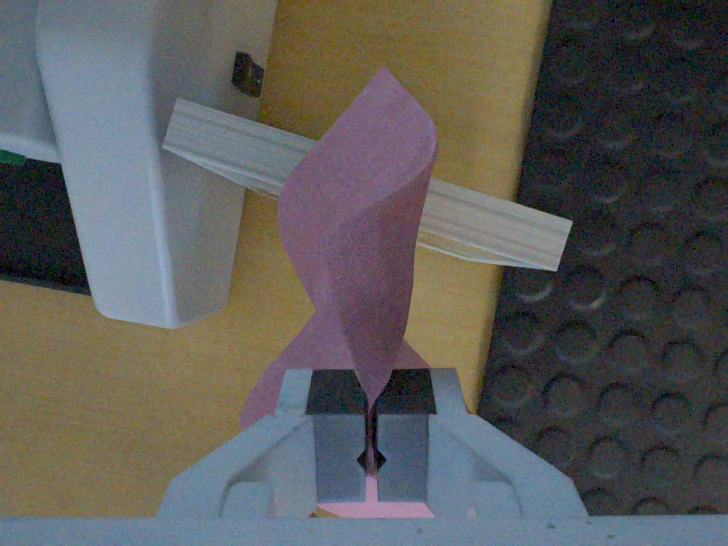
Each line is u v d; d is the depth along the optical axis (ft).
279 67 1.079
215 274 0.948
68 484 1.112
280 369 0.458
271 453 0.281
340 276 0.322
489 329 1.090
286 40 1.077
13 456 1.112
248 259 1.092
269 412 0.450
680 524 0.201
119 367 1.103
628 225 1.063
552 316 1.071
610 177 1.061
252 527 0.201
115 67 0.570
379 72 0.509
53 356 1.104
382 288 0.328
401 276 0.334
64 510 1.114
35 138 0.607
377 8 1.073
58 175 1.020
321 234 0.504
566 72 1.056
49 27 0.561
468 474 0.286
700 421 1.073
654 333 1.069
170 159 0.671
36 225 1.023
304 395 0.327
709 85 1.053
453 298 1.089
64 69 0.577
